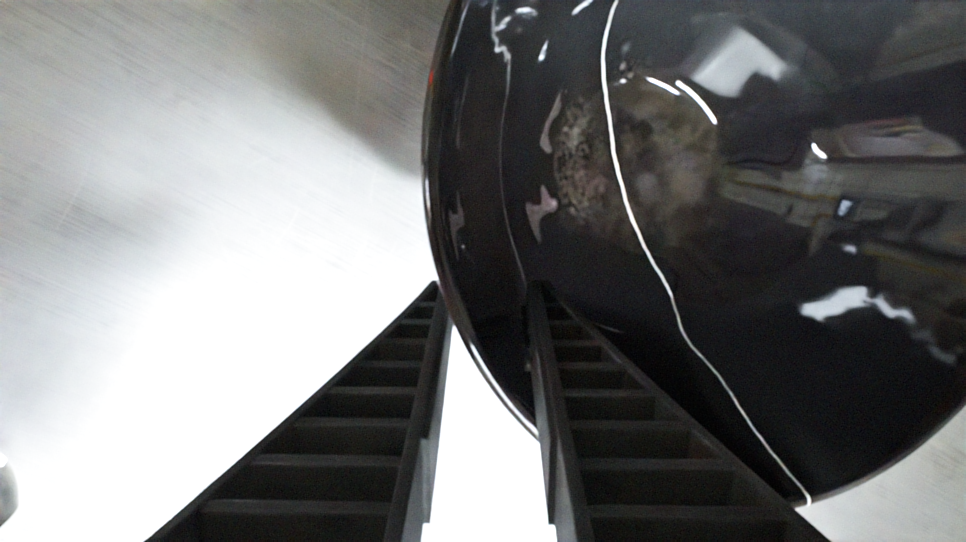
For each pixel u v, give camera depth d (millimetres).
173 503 197
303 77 190
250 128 188
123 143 181
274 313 197
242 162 189
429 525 218
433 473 102
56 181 179
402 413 107
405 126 198
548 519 98
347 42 191
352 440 98
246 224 191
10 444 185
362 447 98
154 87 181
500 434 219
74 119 178
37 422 186
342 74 192
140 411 192
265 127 189
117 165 181
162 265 188
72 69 176
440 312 138
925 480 266
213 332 193
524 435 222
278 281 196
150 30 179
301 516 79
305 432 98
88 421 189
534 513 226
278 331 198
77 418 188
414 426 96
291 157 192
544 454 103
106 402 189
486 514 222
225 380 196
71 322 184
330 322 201
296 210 194
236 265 192
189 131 185
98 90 178
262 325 196
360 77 193
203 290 191
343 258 199
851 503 259
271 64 187
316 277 198
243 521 79
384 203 200
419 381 110
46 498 189
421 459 95
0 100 173
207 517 79
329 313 201
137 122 181
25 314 181
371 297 203
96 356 187
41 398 185
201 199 188
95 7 175
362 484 89
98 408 189
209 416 196
